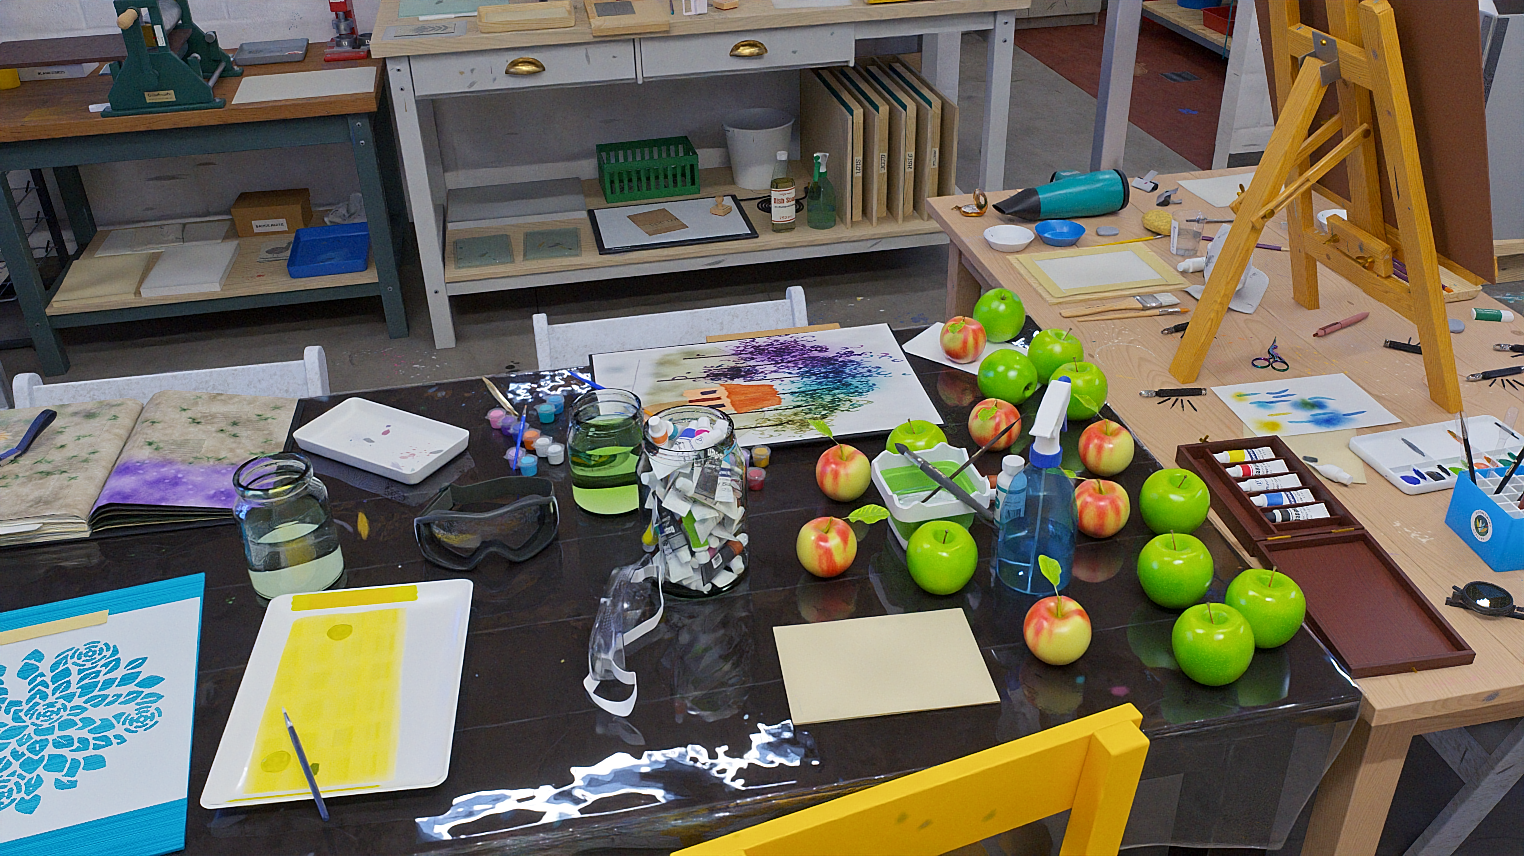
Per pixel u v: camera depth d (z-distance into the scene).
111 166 3.944
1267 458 1.675
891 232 3.766
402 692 1.312
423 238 3.494
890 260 4.124
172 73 3.243
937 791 1.088
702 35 3.366
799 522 1.566
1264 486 1.618
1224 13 5.986
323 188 4.106
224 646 1.393
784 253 3.741
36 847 1.151
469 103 4.061
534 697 1.311
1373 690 1.322
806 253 3.755
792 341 1.945
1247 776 1.367
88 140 3.311
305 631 1.400
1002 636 1.373
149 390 1.958
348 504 1.626
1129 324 2.060
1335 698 1.279
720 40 3.382
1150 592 1.385
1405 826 2.090
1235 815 1.396
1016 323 1.917
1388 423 1.768
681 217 3.871
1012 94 5.658
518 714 1.290
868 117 3.696
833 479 1.563
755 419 1.747
